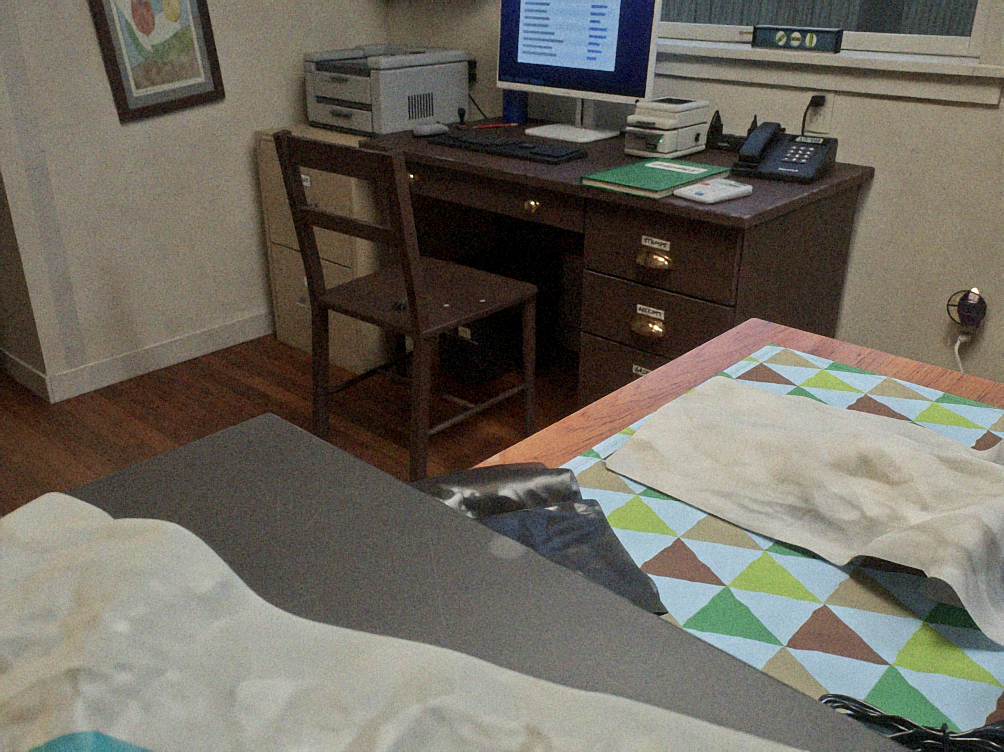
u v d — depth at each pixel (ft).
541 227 9.767
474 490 1.754
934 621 1.530
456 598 1.012
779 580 1.625
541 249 9.758
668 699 0.877
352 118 9.316
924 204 7.330
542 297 9.744
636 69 7.961
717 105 8.261
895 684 1.398
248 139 9.844
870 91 7.302
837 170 7.323
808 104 7.502
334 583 1.035
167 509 1.172
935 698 1.373
